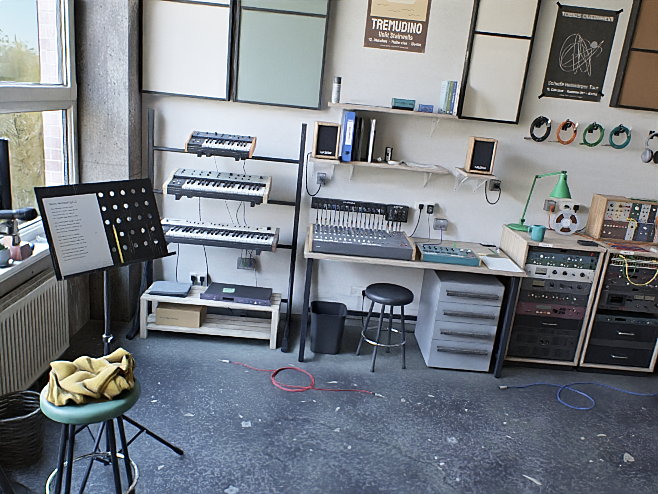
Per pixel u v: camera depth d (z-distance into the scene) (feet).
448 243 12.964
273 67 11.966
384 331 13.792
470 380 11.744
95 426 8.962
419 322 13.201
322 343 12.163
